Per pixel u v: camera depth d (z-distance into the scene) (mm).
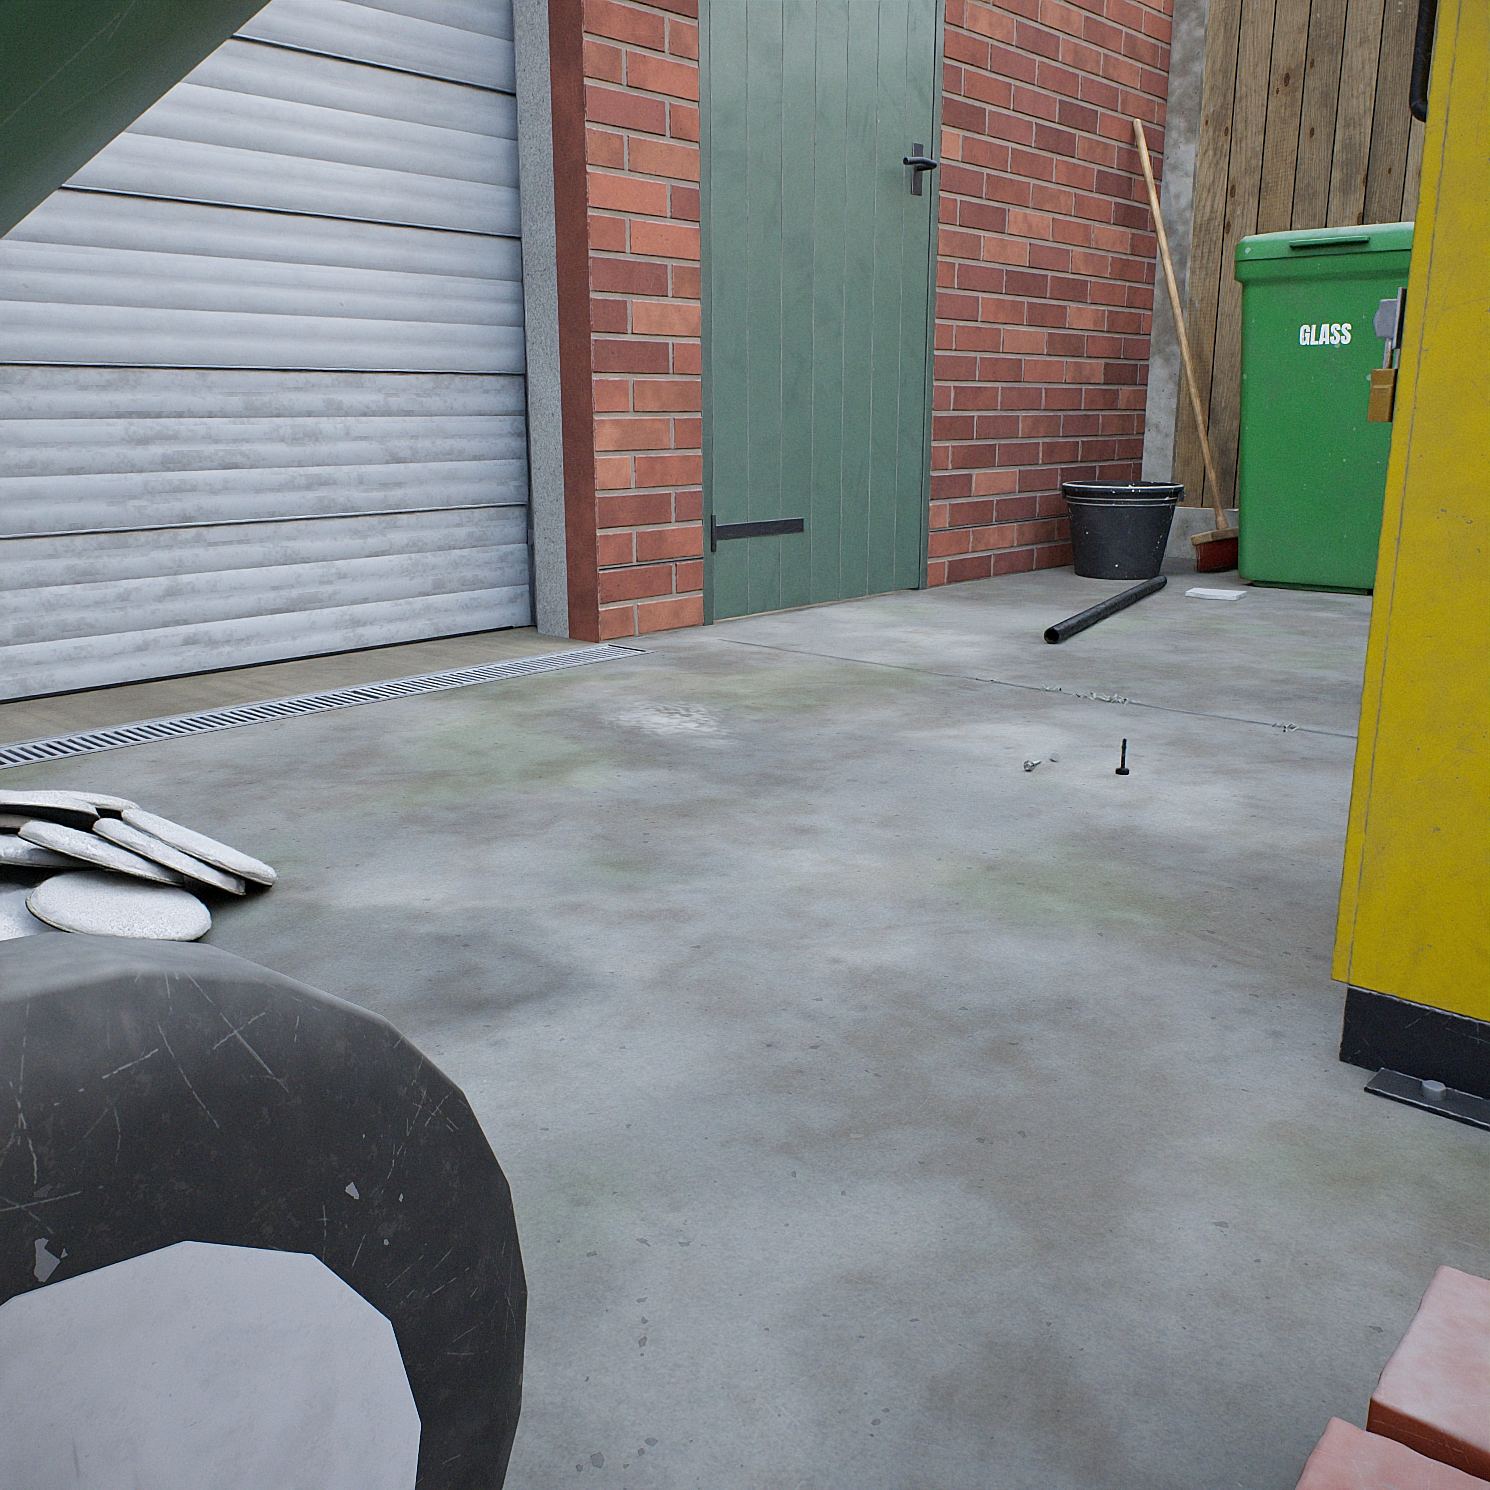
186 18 110
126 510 2274
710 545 2939
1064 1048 1012
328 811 1609
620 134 2576
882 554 3400
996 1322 709
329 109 2405
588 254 2572
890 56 3114
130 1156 316
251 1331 349
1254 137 3925
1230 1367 676
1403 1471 442
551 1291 735
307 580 2548
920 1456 619
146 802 1647
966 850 1464
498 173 2679
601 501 2690
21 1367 300
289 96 2346
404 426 2637
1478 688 883
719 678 2394
